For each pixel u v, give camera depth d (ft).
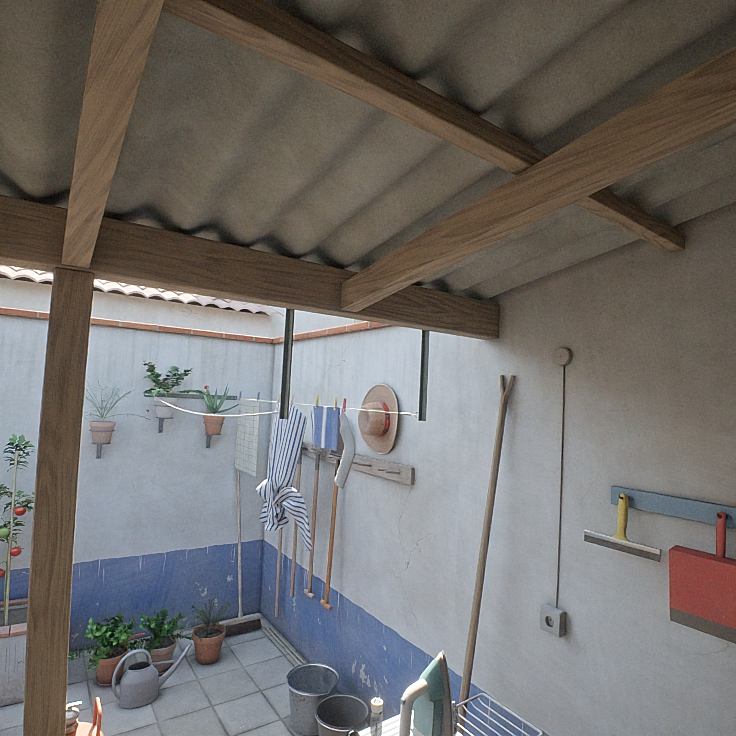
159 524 11.301
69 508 3.663
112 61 1.859
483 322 6.515
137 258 4.004
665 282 4.912
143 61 1.872
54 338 3.638
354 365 9.743
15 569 9.599
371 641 8.568
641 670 4.772
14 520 9.325
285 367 5.106
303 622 10.686
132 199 3.828
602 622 5.162
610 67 2.709
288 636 11.236
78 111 2.951
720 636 4.068
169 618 11.352
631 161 2.706
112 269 3.890
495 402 6.673
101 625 9.598
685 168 3.851
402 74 2.602
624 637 4.950
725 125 2.404
